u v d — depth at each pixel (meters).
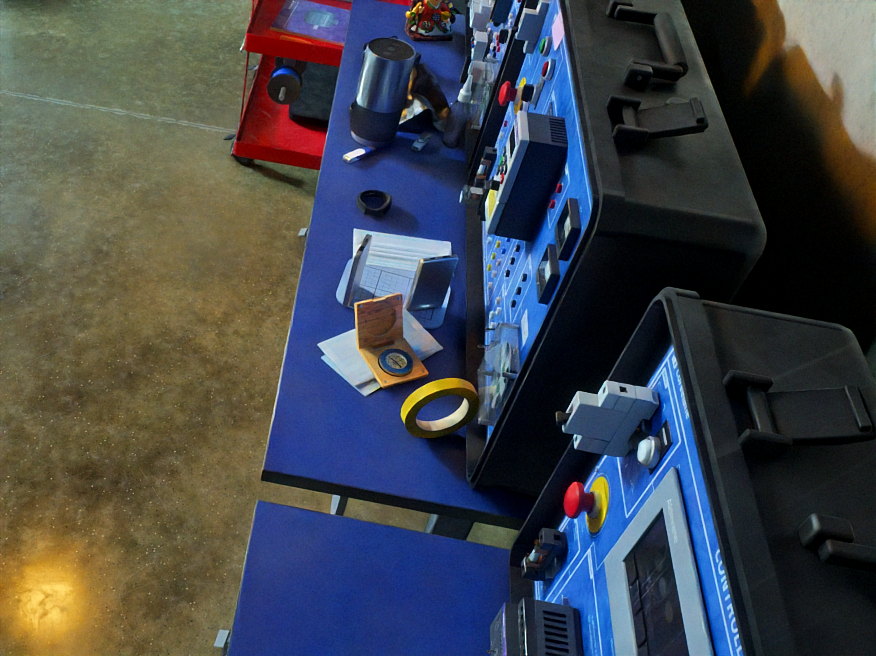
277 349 2.493
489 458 1.189
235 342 2.498
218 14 3.805
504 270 1.387
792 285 1.240
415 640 1.114
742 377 0.747
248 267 2.717
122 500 2.114
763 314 0.836
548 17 1.414
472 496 1.272
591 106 1.035
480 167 1.653
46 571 1.972
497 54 1.821
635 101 1.025
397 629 1.122
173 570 2.000
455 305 1.543
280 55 2.606
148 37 3.620
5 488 2.108
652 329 0.891
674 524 0.777
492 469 1.203
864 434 0.698
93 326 2.492
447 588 1.167
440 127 1.920
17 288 2.569
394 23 2.238
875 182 1.098
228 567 2.017
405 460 1.305
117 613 1.919
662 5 1.254
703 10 1.738
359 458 1.300
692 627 0.713
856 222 1.121
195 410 2.319
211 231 2.819
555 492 1.086
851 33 1.212
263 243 2.801
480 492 1.278
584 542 0.993
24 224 2.763
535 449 1.171
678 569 0.754
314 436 1.321
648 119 1.009
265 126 2.996
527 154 1.171
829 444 0.709
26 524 2.047
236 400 2.354
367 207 1.683
